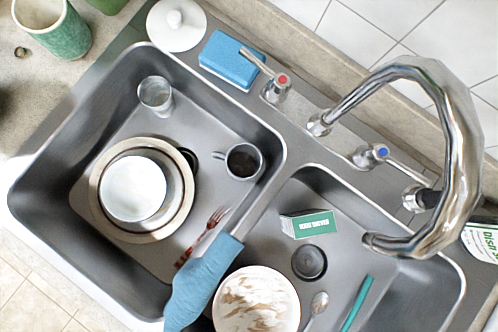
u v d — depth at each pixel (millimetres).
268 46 543
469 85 350
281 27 471
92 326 1336
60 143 543
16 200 518
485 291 486
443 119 207
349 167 511
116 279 536
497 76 318
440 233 215
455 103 201
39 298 1350
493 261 447
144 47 549
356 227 674
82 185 684
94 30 545
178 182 663
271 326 621
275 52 541
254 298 646
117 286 516
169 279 657
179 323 473
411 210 499
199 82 552
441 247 224
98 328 1335
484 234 437
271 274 628
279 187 507
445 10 294
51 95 529
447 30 311
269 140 579
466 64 330
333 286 659
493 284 488
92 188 662
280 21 459
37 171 538
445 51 333
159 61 600
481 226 444
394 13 334
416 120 448
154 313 503
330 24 413
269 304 643
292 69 537
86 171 685
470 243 468
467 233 468
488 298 489
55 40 469
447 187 204
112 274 543
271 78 466
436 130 438
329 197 659
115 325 481
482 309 487
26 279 1360
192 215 677
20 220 499
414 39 346
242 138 695
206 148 697
